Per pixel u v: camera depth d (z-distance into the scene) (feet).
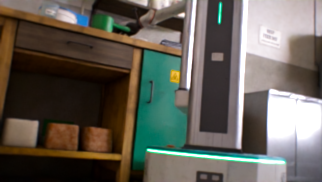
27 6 7.017
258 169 3.896
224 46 4.379
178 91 4.705
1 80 4.866
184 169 3.946
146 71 5.987
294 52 10.883
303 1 11.438
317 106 8.760
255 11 10.258
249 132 8.350
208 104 4.264
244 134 8.508
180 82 4.910
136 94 5.877
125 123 5.712
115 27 6.184
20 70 6.791
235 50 4.347
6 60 4.932
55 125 5.259
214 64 4.356
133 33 6.562
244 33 4.429
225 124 4.171
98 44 5.614
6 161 6.460
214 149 4.132
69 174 6.994
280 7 10.833
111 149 5.713
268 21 10.479
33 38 5.120
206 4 4.556
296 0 11.266
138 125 5.778
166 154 4.135
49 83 7.034
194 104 4.308
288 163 7.976
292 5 11.133
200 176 3.843
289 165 7.983
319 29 11.666
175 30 8.711
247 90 9.688
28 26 5.107
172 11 5.998
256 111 8.243
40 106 6.888
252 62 9.925
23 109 6.725
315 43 11.367
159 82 6.087
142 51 6.045
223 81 4.287
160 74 6.118
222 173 3.806
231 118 4.180
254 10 10.243
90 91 7.438
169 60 6.250
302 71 10.953
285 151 7.987
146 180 4.490
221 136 4.158
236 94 4.232
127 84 5.938
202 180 3.832
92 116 7.387
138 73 5.948
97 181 6.757
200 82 4.350
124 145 5.649
